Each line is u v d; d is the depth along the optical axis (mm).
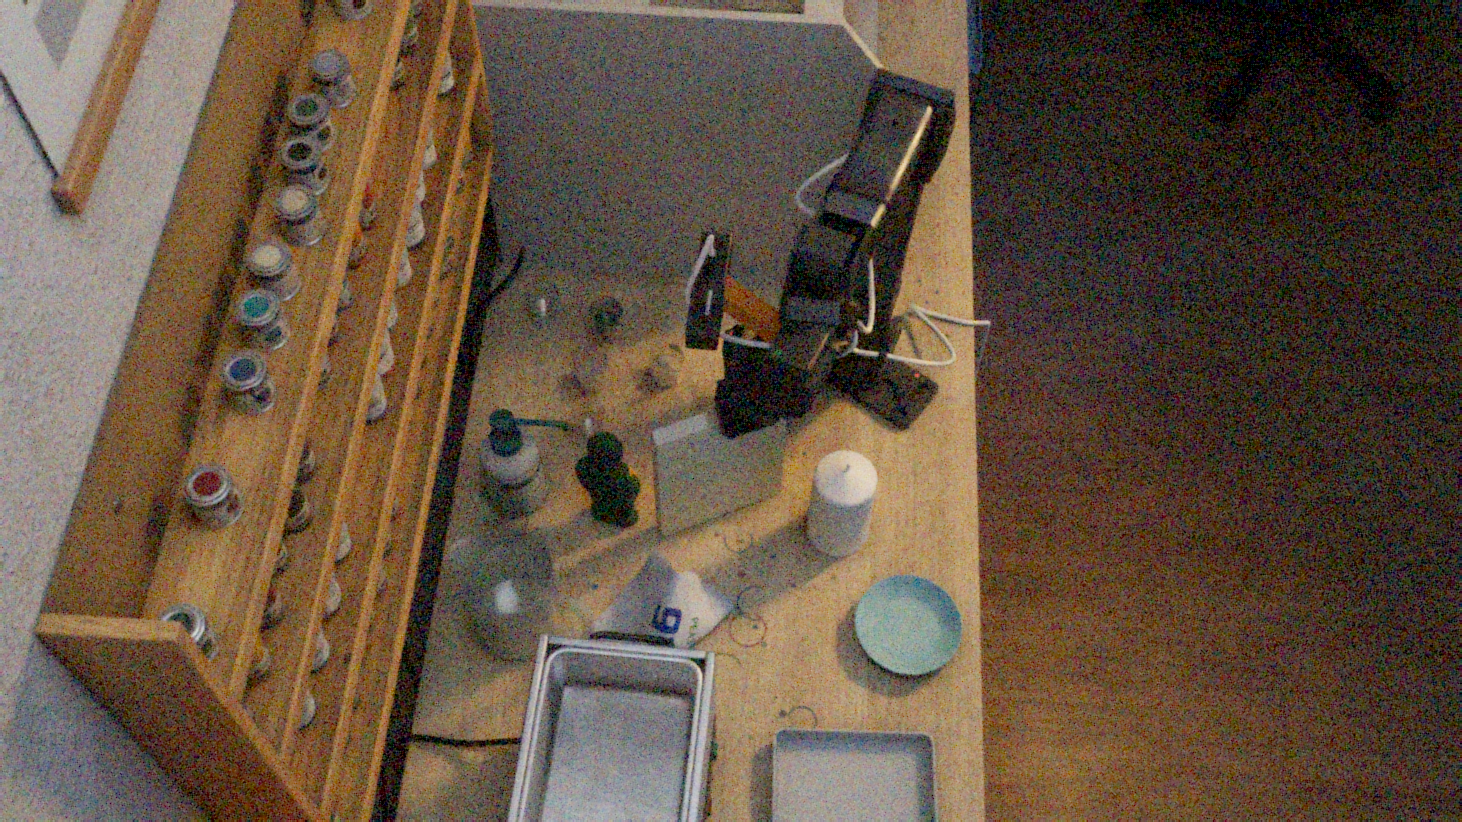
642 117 1707
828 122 1694
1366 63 3187
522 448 1693
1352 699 2574
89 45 858
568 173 1797
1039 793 2485
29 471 828
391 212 1302
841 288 1430
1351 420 2859
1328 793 2490
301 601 1115
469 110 1533
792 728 1623
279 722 1068
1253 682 2588
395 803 1744
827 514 1674
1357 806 2479
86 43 855
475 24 1537
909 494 1795
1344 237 3082
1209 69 3317
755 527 1771
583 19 1585
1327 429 2848
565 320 1919
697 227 1868
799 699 1663
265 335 1059
